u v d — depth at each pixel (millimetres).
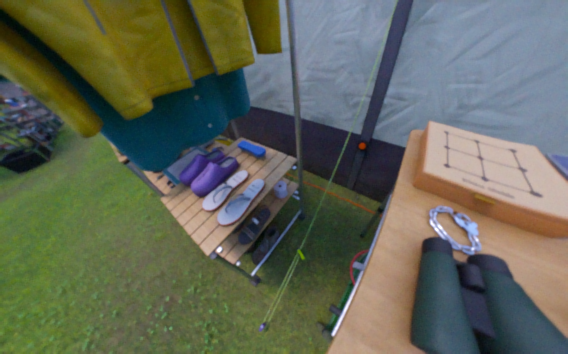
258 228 669
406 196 287
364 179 996
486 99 461
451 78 497
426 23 472
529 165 237
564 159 247
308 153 1180
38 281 911
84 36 133
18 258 1057
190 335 671
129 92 181
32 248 1106
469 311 138
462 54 451
